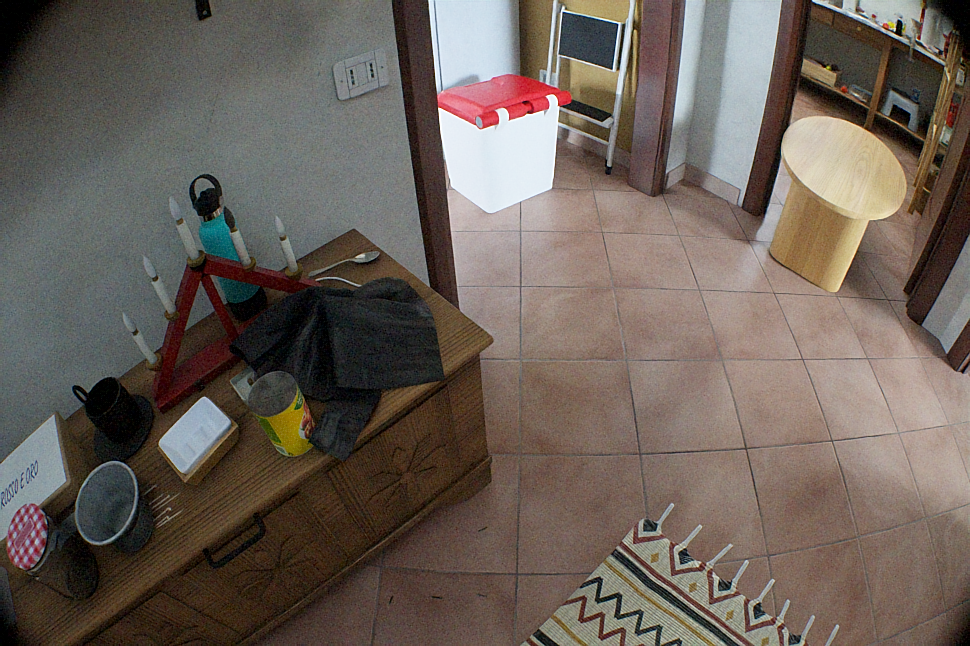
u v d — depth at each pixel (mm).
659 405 1324
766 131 1659
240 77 720
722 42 1586
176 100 657
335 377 743
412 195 1164
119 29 504
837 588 907
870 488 1071
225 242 761
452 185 2091
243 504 638
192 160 742
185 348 848
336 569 929
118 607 510
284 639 930
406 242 1234
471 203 2009
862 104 2734
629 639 914
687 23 1521
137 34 534
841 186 1322
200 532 604
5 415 628
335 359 746
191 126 705
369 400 749
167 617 622
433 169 1143
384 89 945
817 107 3009
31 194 527
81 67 490
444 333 843
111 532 553
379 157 1038
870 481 1085
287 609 875
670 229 1856
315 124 885
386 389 770
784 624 875
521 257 1762
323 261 992
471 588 1024
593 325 1532
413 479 935
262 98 775
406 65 932
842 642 809
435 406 854
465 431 985
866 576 907
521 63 2298
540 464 1228
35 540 416
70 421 731
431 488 1006
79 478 581
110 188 646
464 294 1647
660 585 991
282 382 656
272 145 845
